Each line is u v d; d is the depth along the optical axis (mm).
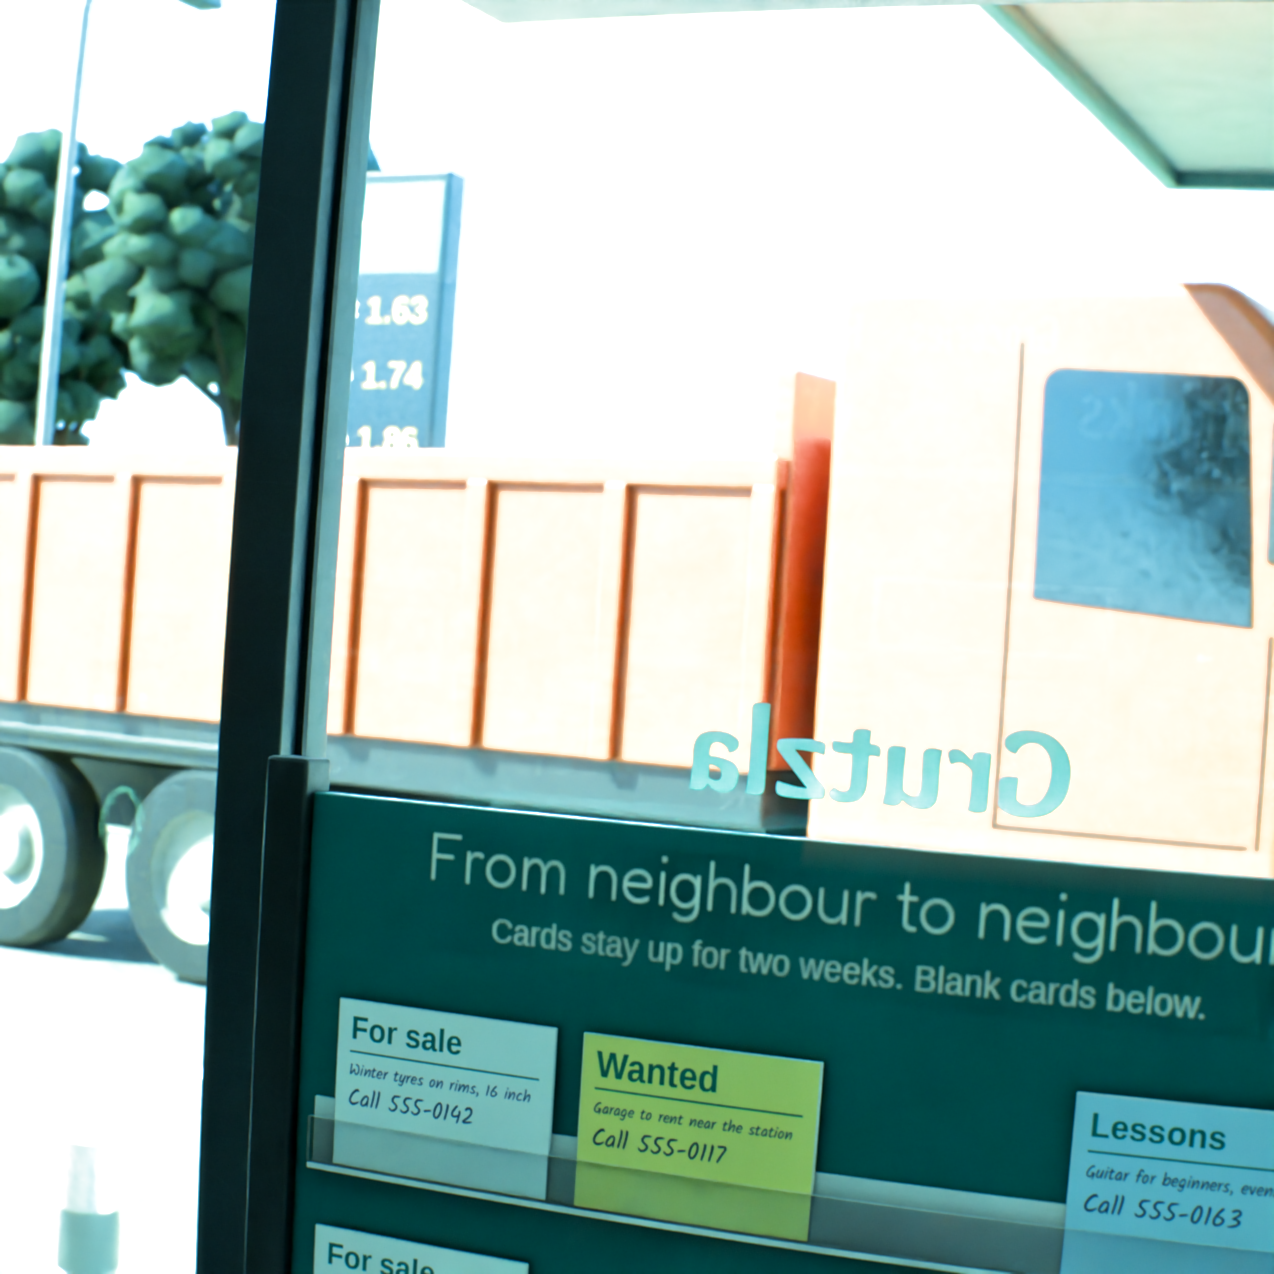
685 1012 1411
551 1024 1445
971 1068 1340
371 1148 1486
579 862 1441
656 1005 1418
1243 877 1283
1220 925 1286
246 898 1619
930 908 1353
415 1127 1473
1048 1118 1320
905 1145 1353
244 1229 1613
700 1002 1407
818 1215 1370
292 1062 1510
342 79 1631
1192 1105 1281
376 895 1496
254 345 1631
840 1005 1373
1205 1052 1286
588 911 1438
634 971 1425
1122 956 1307
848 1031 1370
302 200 1621
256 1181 1517
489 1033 1455
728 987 1401
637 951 1424
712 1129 1395
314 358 1623
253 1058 1521
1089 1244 1301
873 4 1667
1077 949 1318
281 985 1513
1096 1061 1311
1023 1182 1325
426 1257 1468
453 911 1474
